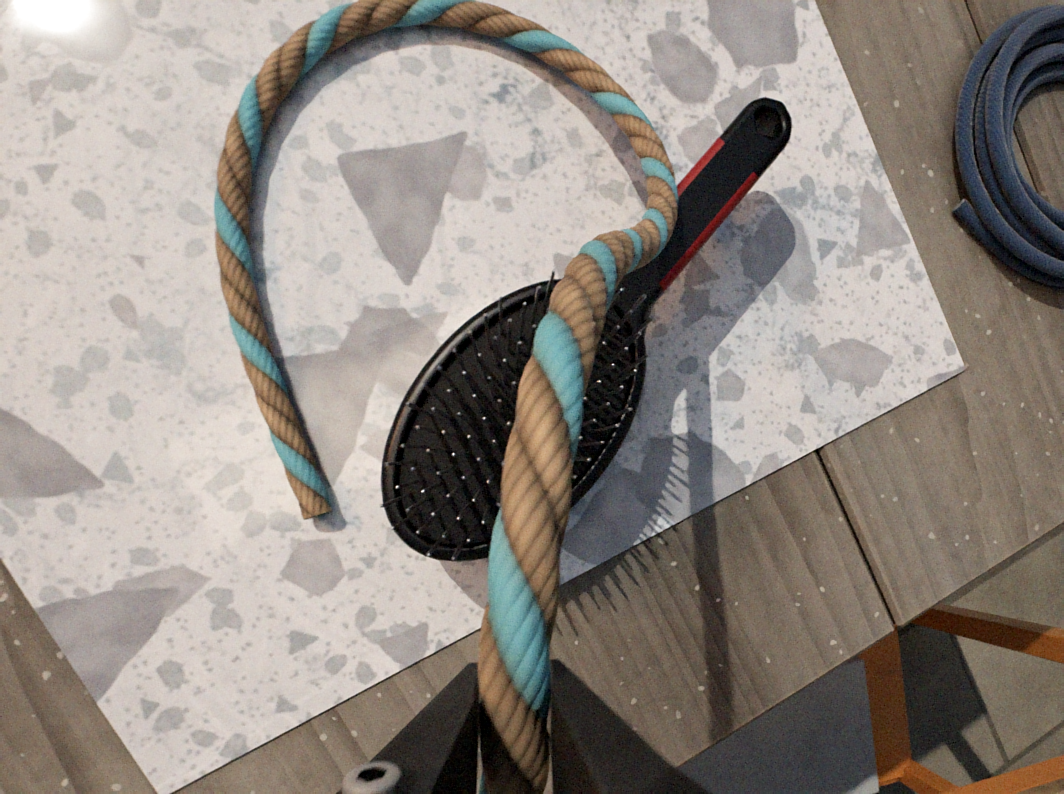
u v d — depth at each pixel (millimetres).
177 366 260
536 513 107
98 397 253
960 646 1320
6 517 246
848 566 348
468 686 108
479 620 296
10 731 250
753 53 323
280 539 273
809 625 343
